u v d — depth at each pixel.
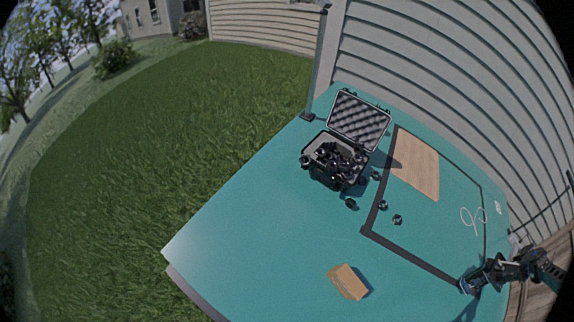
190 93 2.243
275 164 0.615
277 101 2.053
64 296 0.464
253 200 0.533
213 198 0.530
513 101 0.358
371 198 0.544
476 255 0.363
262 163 0.616
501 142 0.582
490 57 0.368
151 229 1.090
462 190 0.561
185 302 0.841
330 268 0.416
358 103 0.518
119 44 3.092
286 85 2.333
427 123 1.056
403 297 0.342
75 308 0.470
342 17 0.923
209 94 2.210
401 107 1.142
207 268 0.405
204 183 1.342
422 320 0.280
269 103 2.043
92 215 1.036
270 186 0.564
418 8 0.547
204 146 1.617
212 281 0.385
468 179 0.603
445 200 0.533
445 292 0.316
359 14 0.840
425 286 0.348
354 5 0.809
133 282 0.838
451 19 0.436
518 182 0.509
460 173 0.625
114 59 3.245
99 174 1.310
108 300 0.664
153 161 1.509
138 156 1.543
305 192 0.554
